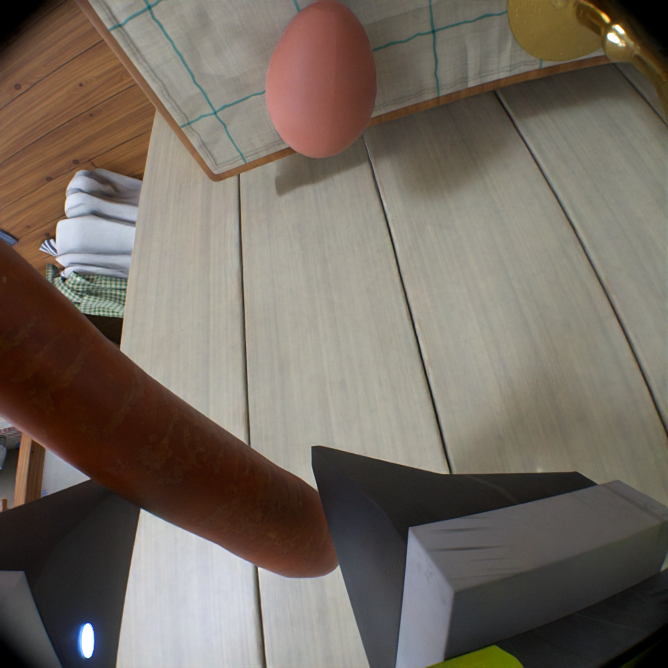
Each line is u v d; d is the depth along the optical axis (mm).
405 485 66
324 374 246
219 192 344
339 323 257
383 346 241
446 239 258
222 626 205
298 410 242
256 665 192
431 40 207
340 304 262
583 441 189
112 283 1244
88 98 994
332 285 270
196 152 256
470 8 191
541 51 209
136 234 358
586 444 188
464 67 223
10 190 1207
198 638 205
